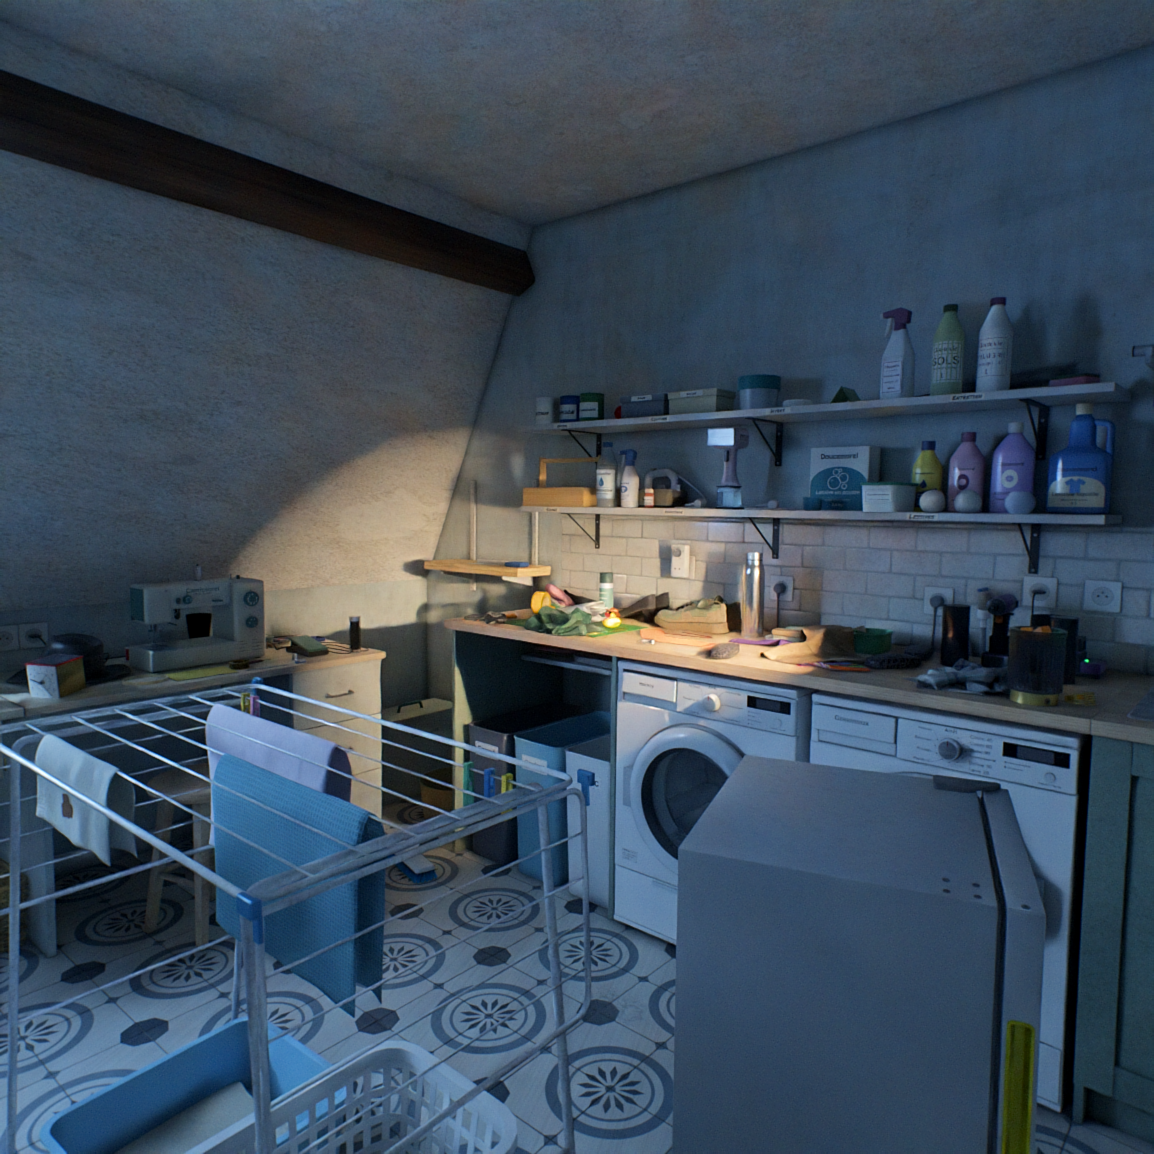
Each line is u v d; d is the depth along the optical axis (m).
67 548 2.849
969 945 1.038
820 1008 1.114
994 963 1.029
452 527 4.001
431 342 3.470
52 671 2.427
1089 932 1.794
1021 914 1.013
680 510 2.850
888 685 2.046
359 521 3.672
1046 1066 1.867
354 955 1.176
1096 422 2.195
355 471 3.523
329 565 3.677
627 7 1.989
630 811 2.587
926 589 2.571
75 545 2.863
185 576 3.211
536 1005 2.234
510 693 3.350
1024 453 2.287
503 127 2.621
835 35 2.100
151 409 2.814
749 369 2.925
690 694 2.410
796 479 2.835
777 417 2.688
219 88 2.412
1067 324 2.297
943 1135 1.068
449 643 4.068
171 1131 1.713
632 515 3.295
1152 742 1.683
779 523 2.885
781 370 2.847
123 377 2.704
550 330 3.518
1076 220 2.271
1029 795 1.851
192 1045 1.820
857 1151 1.111
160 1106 1.765
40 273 2.415
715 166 2.901
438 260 3.203
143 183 2.430
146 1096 1.743
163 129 2.443
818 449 2.654
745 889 1.141
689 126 2.600
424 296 3.338
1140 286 2.188
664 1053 2.049
